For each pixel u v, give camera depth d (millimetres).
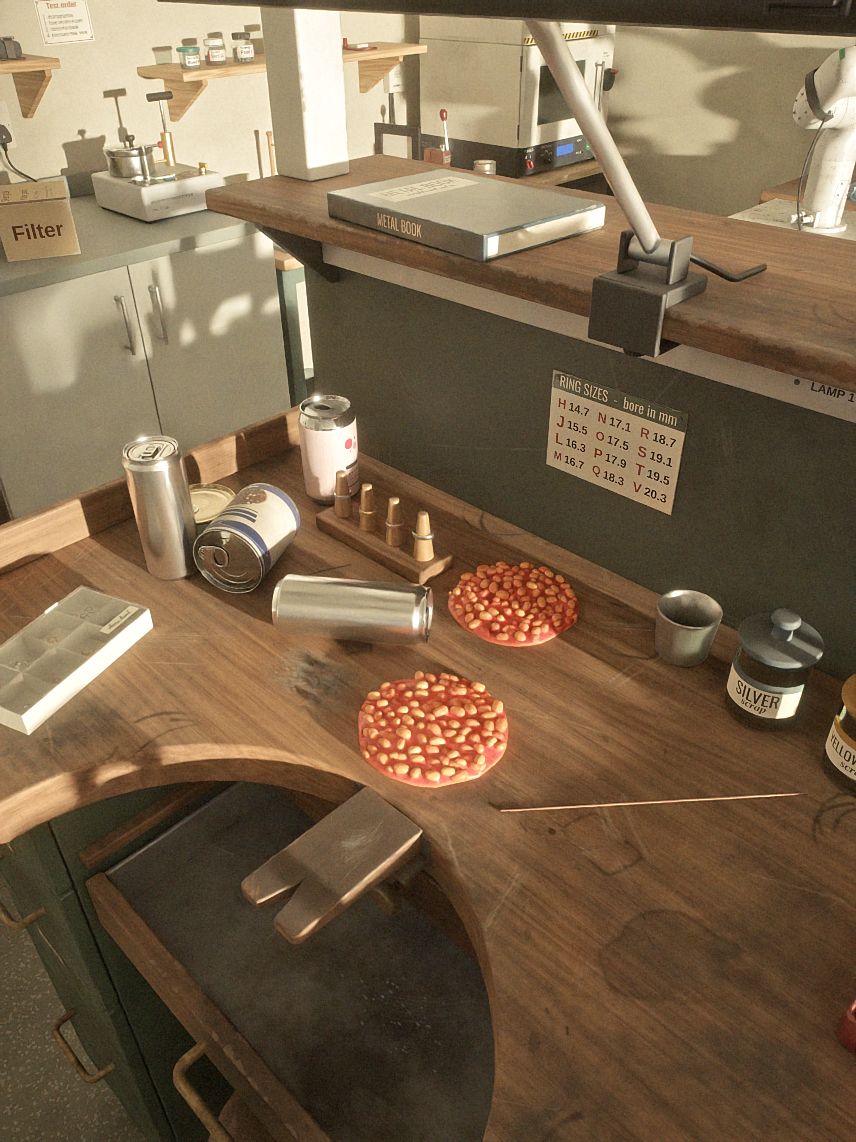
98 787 736
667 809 676
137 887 877
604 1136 492
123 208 2313
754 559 802
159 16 2525
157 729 752
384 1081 737
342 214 823
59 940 951
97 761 724
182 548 903
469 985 803
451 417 1006
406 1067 746
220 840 937
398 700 765
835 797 683
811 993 557
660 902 611
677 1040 534
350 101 3099
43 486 2172
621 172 555
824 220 2107
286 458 1144
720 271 644
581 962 576
